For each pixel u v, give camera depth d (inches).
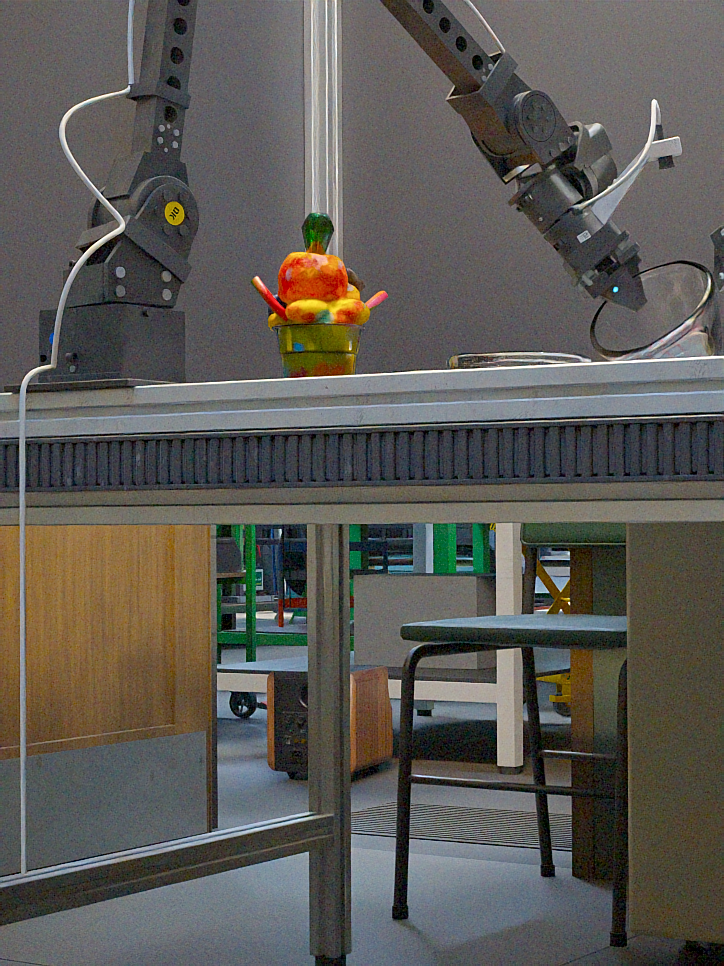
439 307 113.89
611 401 58.82
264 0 114.04
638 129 107.53
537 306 110.60
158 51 72.60
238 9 111.99
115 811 152.29
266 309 113.71
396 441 60.89
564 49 109.94
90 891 97.29
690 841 114.58
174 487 65.13
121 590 154.11
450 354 113.47
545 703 281.57
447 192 113.72
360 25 116.98
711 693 114.04
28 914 93.65
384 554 329.05
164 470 65.40
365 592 223.39
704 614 114.33
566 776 201.41
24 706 67.35
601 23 108.78
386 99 115.96
